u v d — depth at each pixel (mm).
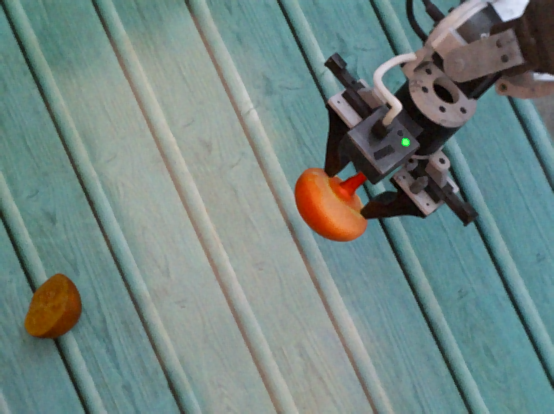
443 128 860
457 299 1134
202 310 1132
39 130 1148
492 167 1146
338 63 920
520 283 1136
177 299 1133
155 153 1146
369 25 1160
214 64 1155
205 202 1142
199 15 1160
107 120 1149
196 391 1124
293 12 1161
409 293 1134
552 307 1133
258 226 1140
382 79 1154
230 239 1139
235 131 1149
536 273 1137
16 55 1155
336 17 1160
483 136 1149
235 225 1140
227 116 1150
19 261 1136
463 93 830
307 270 1136
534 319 1132
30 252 1137
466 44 802
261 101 1152
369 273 1136
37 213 1140
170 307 1132
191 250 1137
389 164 832
